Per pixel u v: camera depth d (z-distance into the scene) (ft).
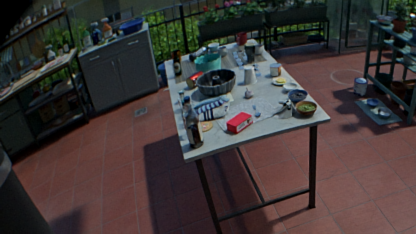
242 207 7.817
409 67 10.929
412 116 10.001
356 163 8.912
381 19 9.206
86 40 8.604
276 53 13.428
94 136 9.685
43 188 8.098
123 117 10.338
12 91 7.115
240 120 5.480
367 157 9.088
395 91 10.479
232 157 8.900
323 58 13.150
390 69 11.598
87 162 8.813
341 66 12.686
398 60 11.264
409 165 8.989
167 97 11.066
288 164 8.778
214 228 7.410
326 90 11.313
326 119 5.872
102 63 9.146
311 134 6.227
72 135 9.826
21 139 8.630
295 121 5.780
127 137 9.548
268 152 9.057
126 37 8.929
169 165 8.676
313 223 7.613
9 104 7.327
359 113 10.448
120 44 9.033
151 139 9.436
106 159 8.876
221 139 5.421
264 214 7.713
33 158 9.104
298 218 7.682
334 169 8.725
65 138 9.739
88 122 10.185
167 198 7.919
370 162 8.966
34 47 7.412
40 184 8.219
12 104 7.426
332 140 9.482
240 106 6.052
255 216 7.667
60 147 9.409
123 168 8.607
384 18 9.574
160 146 9.206
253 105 6.075
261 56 7.613
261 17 11.441
